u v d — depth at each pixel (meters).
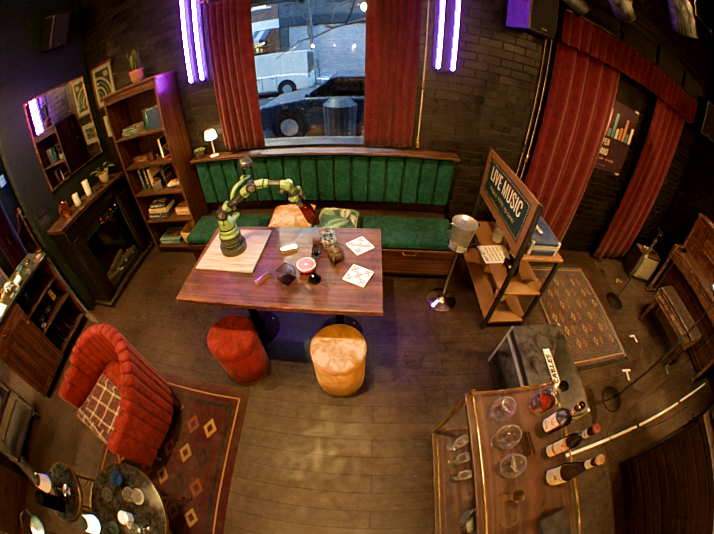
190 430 1.527
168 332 2.111
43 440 1.044
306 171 2.427
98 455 1.191
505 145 2.222
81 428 1.296
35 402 1.265
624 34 1.112
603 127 1.743
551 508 0.619
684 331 1.390
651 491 0.684
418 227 2.427
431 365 1.976
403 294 2.482
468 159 2.363
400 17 1.494
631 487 0.890
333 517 1.209
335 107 4.227
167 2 1.306
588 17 1.159
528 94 1.857
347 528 1.158
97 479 0.805
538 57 1.606
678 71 1.035
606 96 1.522
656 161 1.800
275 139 2.478
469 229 1.960
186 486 1.229
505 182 1.790
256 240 1.811
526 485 0.718
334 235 1.766
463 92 1.946
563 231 2.603
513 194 1.683
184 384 1.778
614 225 2.446
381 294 1.499
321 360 1.537
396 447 1.544
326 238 1.729
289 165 2.388
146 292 2.432
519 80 1.788
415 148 2.338
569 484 0.672
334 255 1.619
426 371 1.941
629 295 2.381
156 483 1.187
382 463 1.468
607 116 1.660
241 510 1.185
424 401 1.772
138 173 2.301
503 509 0.667
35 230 1.415
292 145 2.350
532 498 0.673
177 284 2.528
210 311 2.305
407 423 1.662
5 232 1.525
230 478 1.329
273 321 2.248
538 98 1.862
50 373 1.427
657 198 2.242
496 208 1.959
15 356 1.029
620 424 1.374
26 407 1.069
